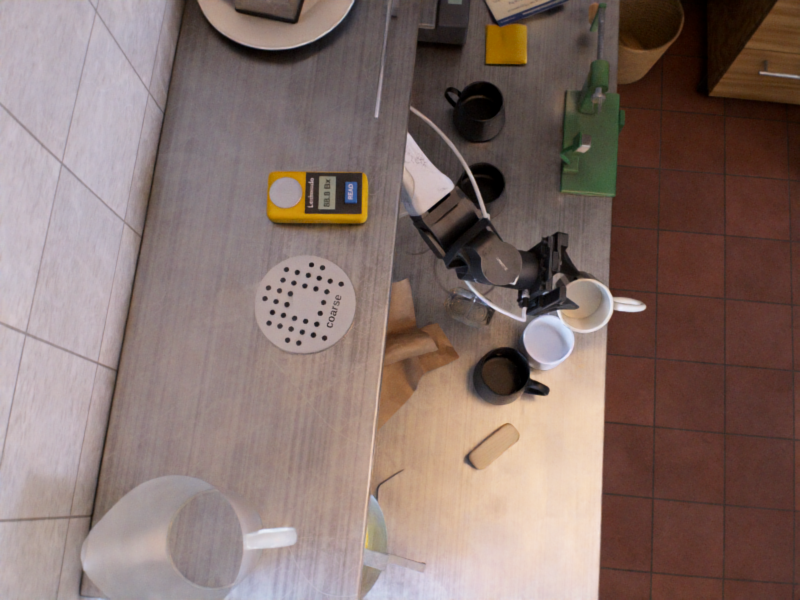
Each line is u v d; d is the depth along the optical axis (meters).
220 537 0.790
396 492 1.335
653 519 2.191
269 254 0.859
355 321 0.842
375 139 0.891
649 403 2.266
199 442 0.812
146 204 0.873
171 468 0.806
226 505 0.797
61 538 0.731
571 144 1.374
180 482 0.803
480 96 1.497
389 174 0.881
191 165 0.884
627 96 2.493
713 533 2.182
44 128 0.634
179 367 0.830
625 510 2.197
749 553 2.169
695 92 2.496
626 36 2.539
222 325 0.841
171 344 0.836
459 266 1.063
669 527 2.186
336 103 0.902
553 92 1.508
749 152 2.447
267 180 0.880
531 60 1.524
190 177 0.881
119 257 0.811
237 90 0.906
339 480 0.803
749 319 2.324
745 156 2.444
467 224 1.072
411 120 1.496
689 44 2.536
